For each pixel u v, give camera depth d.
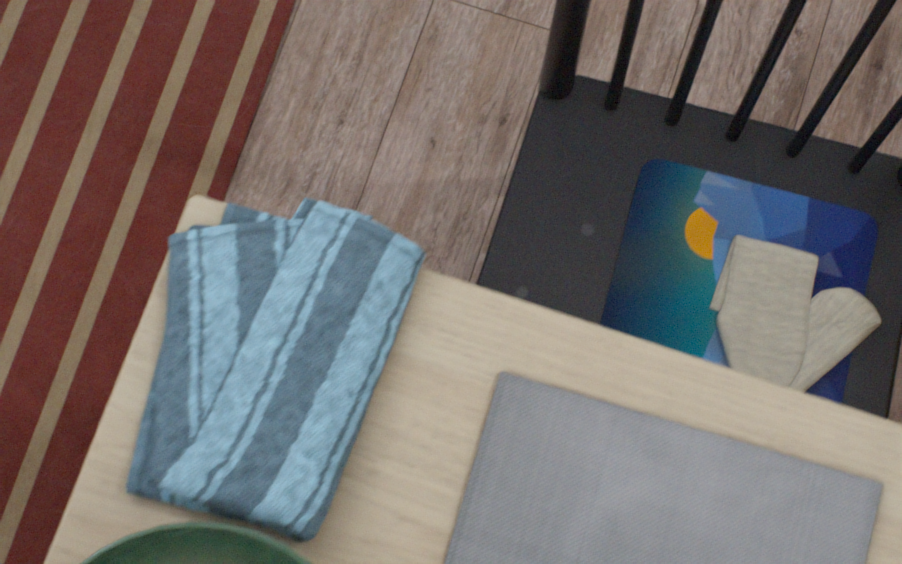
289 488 0.921
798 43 1.826
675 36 1.830
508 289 1.285
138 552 0.907
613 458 0.958
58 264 1.761
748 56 1.822
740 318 1.263
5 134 1.803
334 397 0.944
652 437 0.961
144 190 1.782
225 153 1.793
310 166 1.793
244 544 0.907
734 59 1.821
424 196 1.782
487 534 0.947
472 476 0.956
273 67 1.826
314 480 0.926
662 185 1.304
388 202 1.780
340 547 0.952
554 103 1.328
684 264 1.286
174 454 0.943
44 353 1.733
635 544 0.944
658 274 1.284
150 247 1.764
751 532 0.945
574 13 1.175
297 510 0.920
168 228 1.770
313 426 0.934
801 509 0.948
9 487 1.694
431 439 0.969
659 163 1.309
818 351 1.253
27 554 1.675
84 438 1.708
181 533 0.897
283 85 1.820
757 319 1.265
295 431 0.933
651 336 1.270
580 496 0.952
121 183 1.785
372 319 0.963
